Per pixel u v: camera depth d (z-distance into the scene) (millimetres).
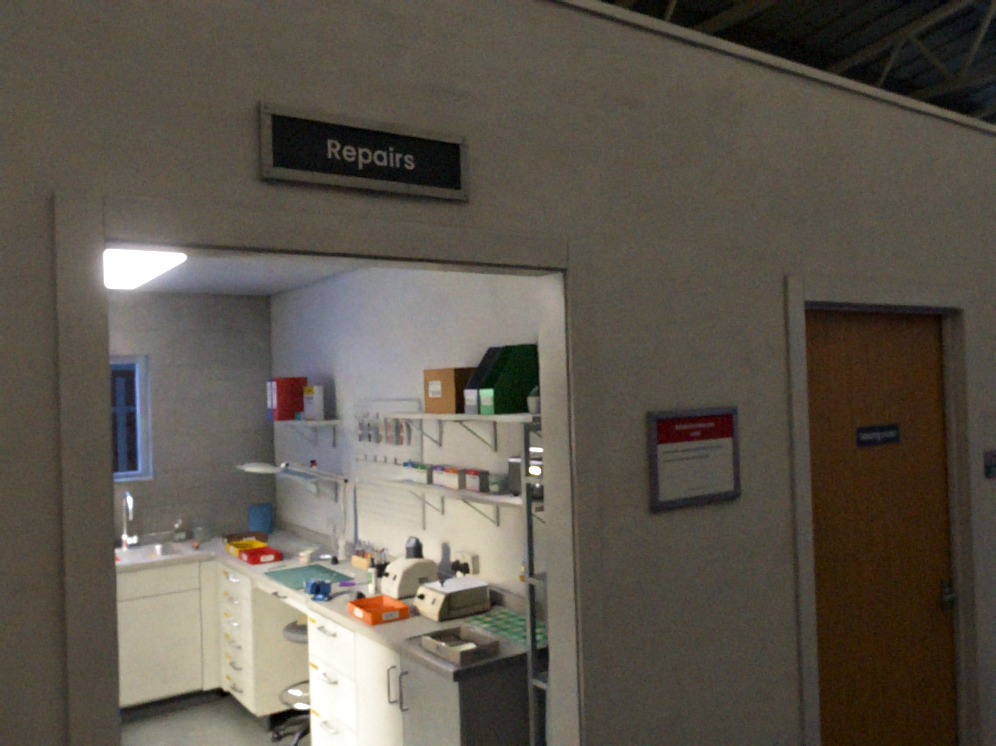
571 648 2001
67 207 1376
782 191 2493
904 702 2893
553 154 1990
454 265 1831
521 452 2842
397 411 4254
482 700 2804
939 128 3034
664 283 2194
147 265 4152
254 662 4472
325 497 5069
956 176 3095
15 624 1328
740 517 2342
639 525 2117
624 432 2097
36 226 1361
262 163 1567
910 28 6398
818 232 2591
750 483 2370
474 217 1855
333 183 1648
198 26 1520
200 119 1517
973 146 3176
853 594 2737
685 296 2239
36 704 1342
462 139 1825
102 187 1420
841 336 2740
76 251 1381
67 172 1390
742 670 2328
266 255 1611
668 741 2154
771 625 2406
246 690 4557
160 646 4765
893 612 2869
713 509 2278
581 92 2047
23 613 1335
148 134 1465
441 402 3490
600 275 2066
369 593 3805
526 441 2834
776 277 2465
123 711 4708
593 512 2012
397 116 1751
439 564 3974
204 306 5529
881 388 2866
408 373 4184
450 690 2795
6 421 1329
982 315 3179
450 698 2796
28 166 1357
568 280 1990
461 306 3766
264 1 1593
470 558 3671
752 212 2410
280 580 4127
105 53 1429
